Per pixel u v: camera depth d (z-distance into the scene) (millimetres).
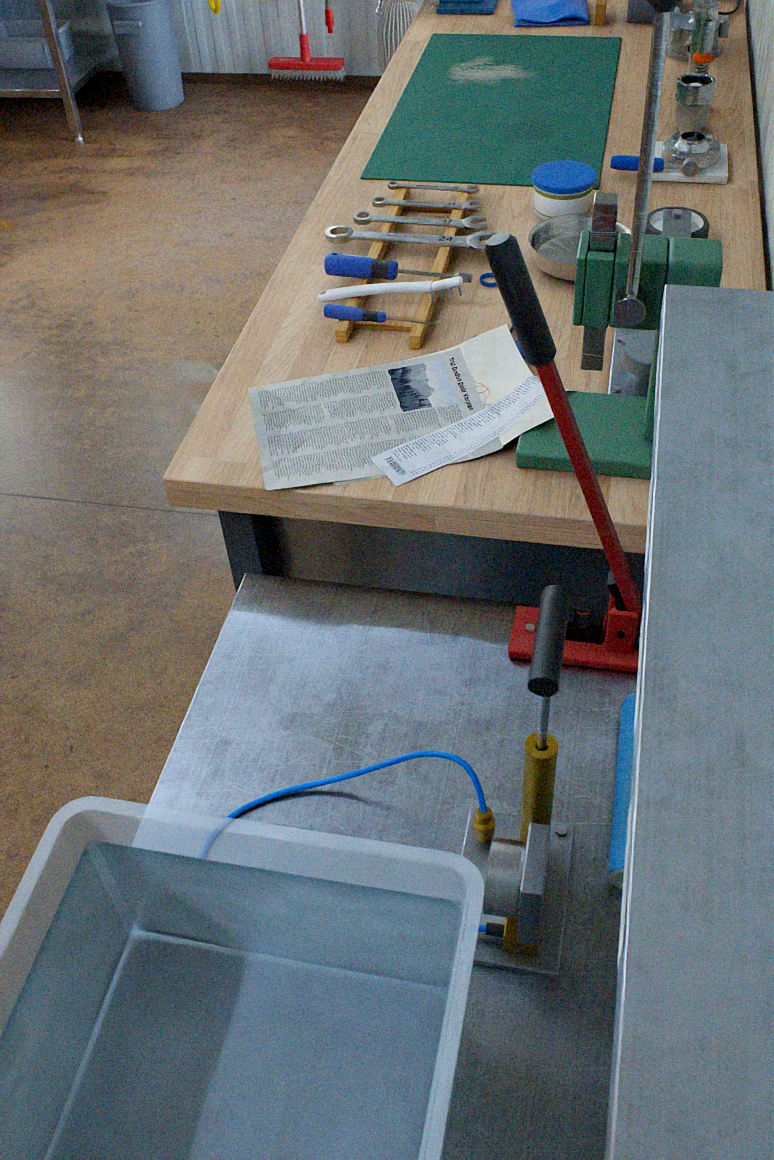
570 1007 903
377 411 1327
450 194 1729
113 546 2518
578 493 1206
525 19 2240
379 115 1965
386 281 1549
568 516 1181
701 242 1089
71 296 3332
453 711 1128
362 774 1049
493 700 1135
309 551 1450
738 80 1997
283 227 3567
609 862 974
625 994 485
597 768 1068
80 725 2153
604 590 1388
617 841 976
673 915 511
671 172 1712
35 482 2700
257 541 1384
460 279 1432
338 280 1559
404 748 1098
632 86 2000
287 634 1217
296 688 1161
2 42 4140
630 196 1693
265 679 1172
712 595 654
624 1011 480
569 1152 823
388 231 1614
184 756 1106
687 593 656
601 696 1131
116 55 4497
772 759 569
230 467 1272
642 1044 469
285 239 3508
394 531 1390
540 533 1205
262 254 3447
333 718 1130
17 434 2846
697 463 741
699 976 489
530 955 926
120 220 3671
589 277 1092
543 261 1504
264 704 1148
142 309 3252
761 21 2004
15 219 3725
